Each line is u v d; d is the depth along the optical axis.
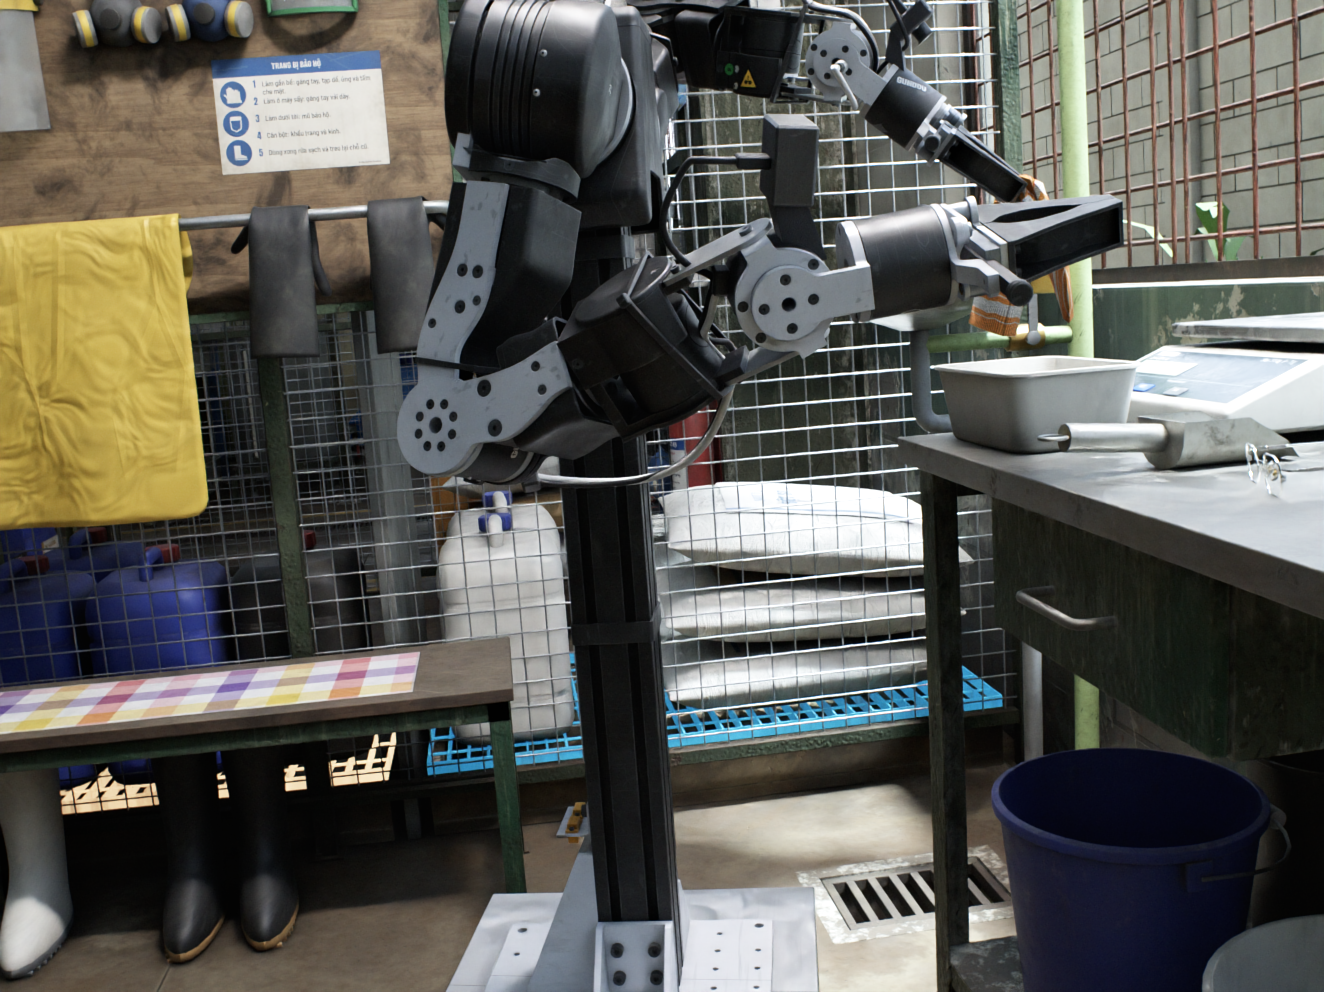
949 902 1.591
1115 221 0.700
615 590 0.960
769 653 2.683
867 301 0.676
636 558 0.954
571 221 0.786
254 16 2.224
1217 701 0.909
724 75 1.170
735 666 2.651
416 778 2.507
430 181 2.306
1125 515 0.970
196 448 2.199
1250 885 1.294
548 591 2.561
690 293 3.853
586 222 0.881
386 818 2.534
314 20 2.239
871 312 0.692
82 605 2.535
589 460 0.946
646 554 0.961
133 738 2.017
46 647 2.435
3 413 2.146
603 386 0.728
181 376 2.179
